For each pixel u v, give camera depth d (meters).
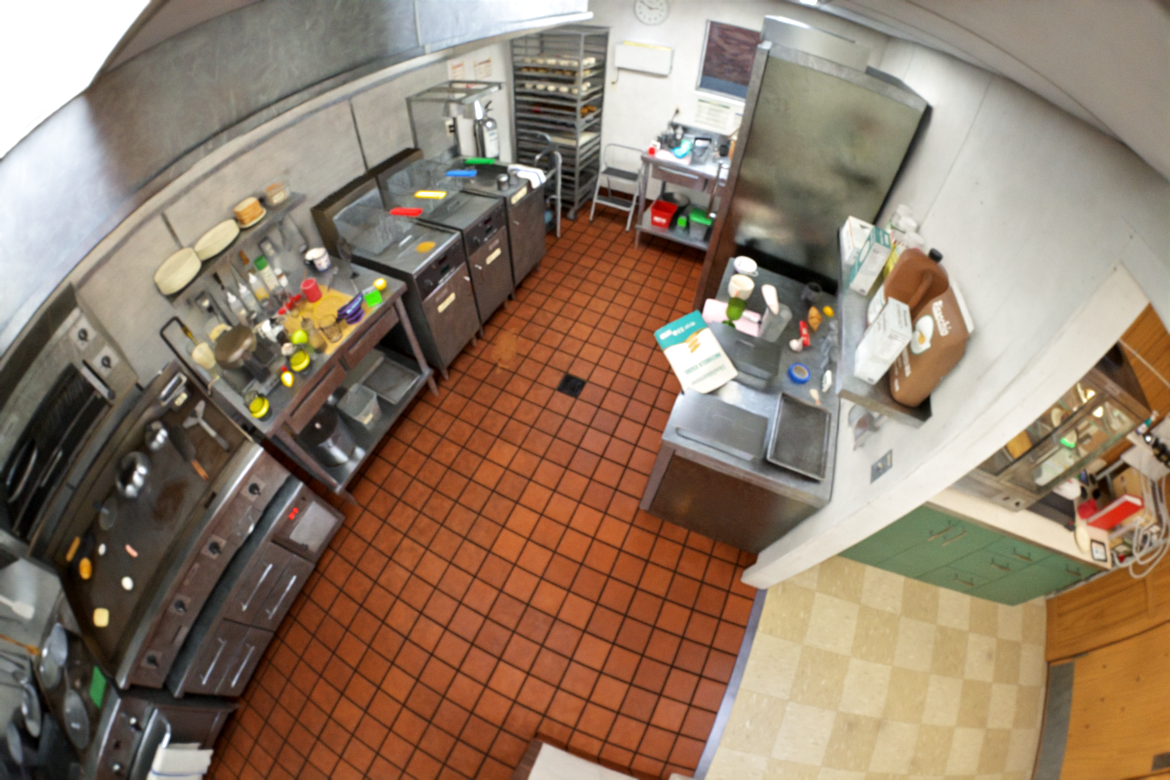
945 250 1.017
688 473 1.556
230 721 1.134
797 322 1.868
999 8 0.159
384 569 1.851
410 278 1.895
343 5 0.722
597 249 3.580
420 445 2.314
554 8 1.559
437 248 1.990
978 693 1.443
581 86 2.806
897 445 1.025
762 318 1.861
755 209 1.965
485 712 1.491
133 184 0.454
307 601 1.666
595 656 1.707
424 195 1.806
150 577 0.838
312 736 1.238
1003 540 1.302
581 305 3.123
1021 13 0.137
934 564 1.658
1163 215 0.225
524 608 1.823
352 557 1.859
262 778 0.997
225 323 1.601
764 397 1.580
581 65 2.658
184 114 0.501
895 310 0.880
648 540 2.086
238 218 1.402
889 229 1.313
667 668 1.686
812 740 1.432
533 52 3.089
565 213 3.796
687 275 3.446
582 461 2.343
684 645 1.758
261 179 1.510
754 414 1.446
